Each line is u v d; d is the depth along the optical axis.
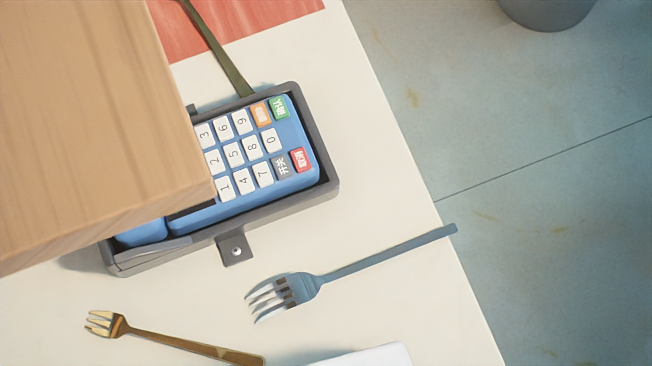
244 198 0.771
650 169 1.762
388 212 0.814
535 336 1.676
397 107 1.802
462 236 1.729
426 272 0.799
